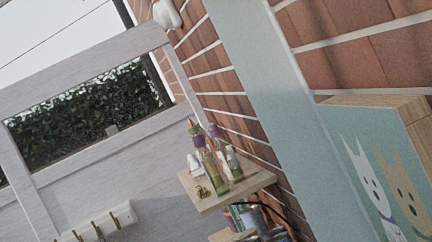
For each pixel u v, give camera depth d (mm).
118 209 3752
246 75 2232
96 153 3849
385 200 1086
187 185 3028
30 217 3821
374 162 1046
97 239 3730
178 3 2733
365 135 1025
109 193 3872
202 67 2971
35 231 3825
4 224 3827
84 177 3859
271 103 2241
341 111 1086
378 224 1196
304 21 1220
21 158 3836
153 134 3887
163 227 3902
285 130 2247
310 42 1251
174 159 3900
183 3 2625
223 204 2390
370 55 990
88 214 3865
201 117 3891
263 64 2236
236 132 2957
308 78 1377
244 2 2227
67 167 3837
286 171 2249
